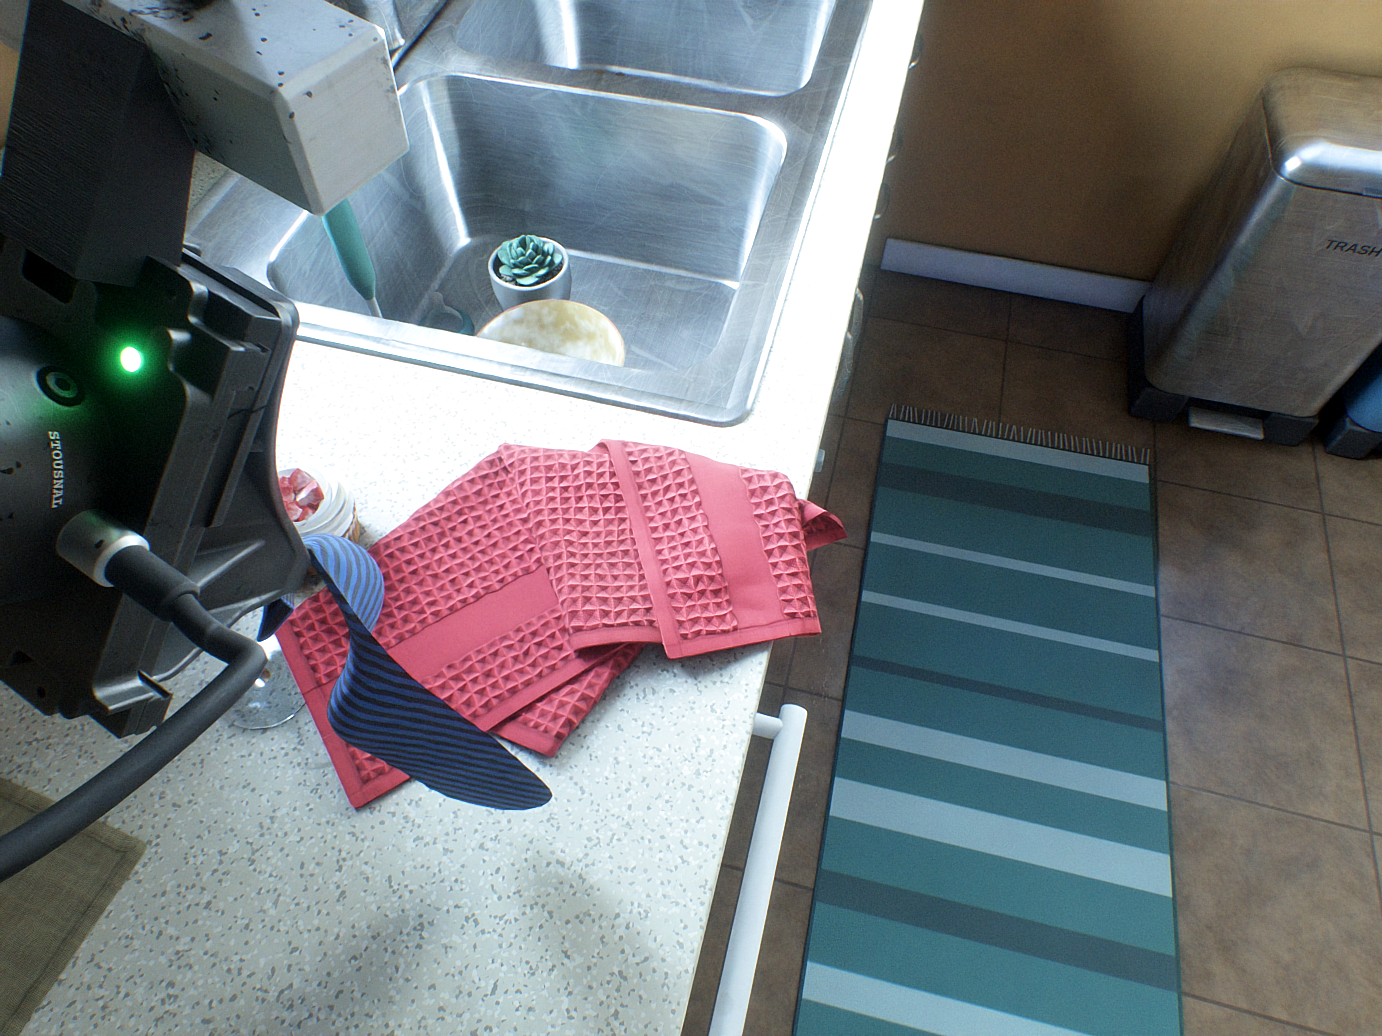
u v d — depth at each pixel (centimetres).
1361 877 134.1
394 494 61.3
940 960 127.5
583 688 52.4
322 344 69.1
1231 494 172.9
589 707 52.0
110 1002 44.3
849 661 153.1
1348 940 129.3
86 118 15.5
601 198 96.9
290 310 19.2
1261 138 146.0
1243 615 158.3
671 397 65.8
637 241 100.1
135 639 18.4
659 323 97.1
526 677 53.0
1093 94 165.4
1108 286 196.1
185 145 16.4
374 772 50.3
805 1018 123.5
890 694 149.8
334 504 55.8
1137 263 191.1
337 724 37.7
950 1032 122.6
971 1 158.1
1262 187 141.8
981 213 191.2
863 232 76.4
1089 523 168.6
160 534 17.5
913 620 157.4
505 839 48.6
